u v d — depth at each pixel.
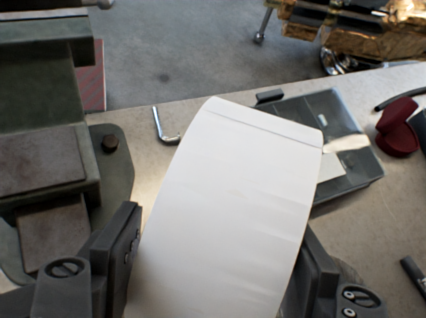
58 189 0.292
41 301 0.079
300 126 0.147
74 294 0.082
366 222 0.472
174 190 0.117
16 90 0.295
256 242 0.112
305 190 0.118
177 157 0.121
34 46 0.285
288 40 1.875
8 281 0.346
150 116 0.458
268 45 1.825
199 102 0.486
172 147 0.448
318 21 1.575
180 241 0.114
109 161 0.404
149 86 1.547
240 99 0.506
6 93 0.293
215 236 0.113
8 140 0.293
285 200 0.116
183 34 1.716
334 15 1.580
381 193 0.497
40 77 0.300
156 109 0.456
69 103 0.313
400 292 0.443
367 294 0.098
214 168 0.119
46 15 0.292
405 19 1.489
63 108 0.312
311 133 0.141
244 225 0.113
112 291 0.102
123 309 0.120
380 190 0.499
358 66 1.776
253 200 0.115
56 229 0.301
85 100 1.108
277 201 0.115
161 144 0.446
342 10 1.549
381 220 0.479
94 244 0.100
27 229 0.295
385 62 1.833
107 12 1.656
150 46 1.637
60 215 0.306
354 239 0.457
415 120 0.548
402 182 0.514
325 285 0.101
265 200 0.115
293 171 0.121
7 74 0.290
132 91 1.516
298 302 0.111
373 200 0.489
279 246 0.112
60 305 0.078
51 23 0.292
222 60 1.710
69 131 0.309
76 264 0.097
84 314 0.076
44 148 0.298
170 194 0.116
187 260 0.114
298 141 0.133
